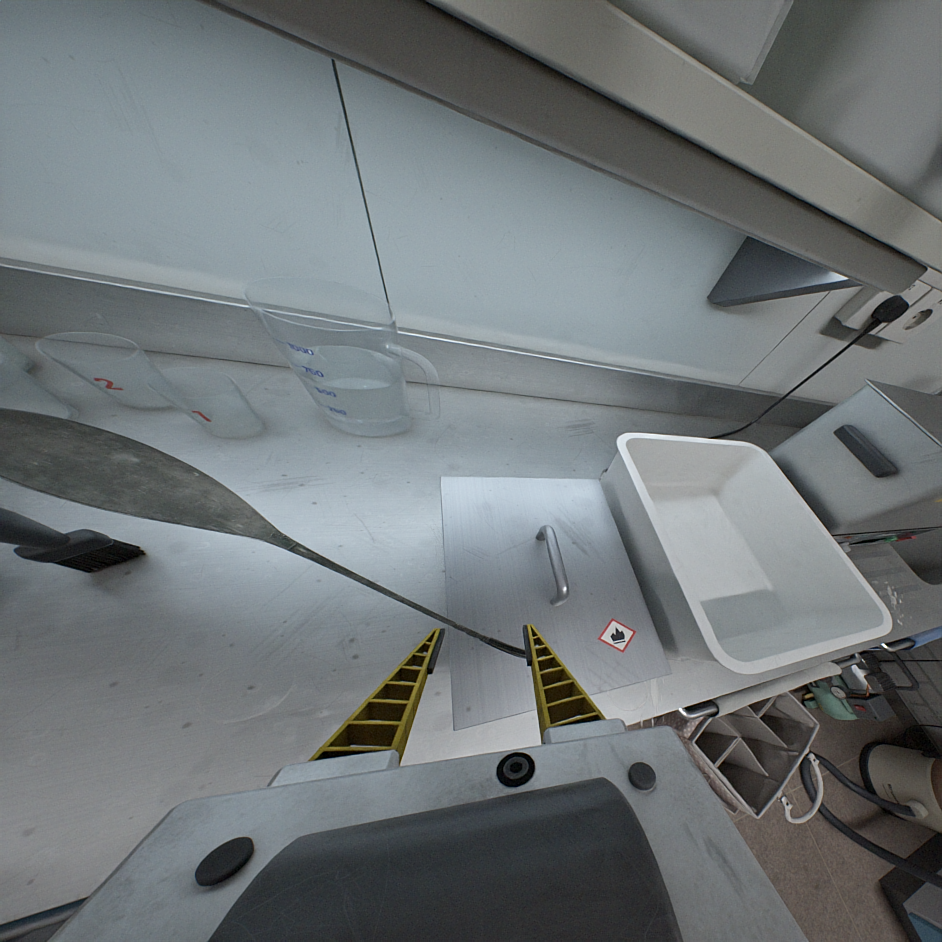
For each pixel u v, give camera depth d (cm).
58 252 29.9
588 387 56.0
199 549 28.3
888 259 26.2
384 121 26.2
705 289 44.4
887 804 108.2
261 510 31.7
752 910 5.1
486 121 16.1
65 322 33.9
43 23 20.2
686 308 46.7
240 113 24.6
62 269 30.7
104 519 27.4
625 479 35.9
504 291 40.1
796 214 22.0
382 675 27.1
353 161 27.9
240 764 21.9
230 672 24.4
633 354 52.8
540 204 32.8
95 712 21.3
